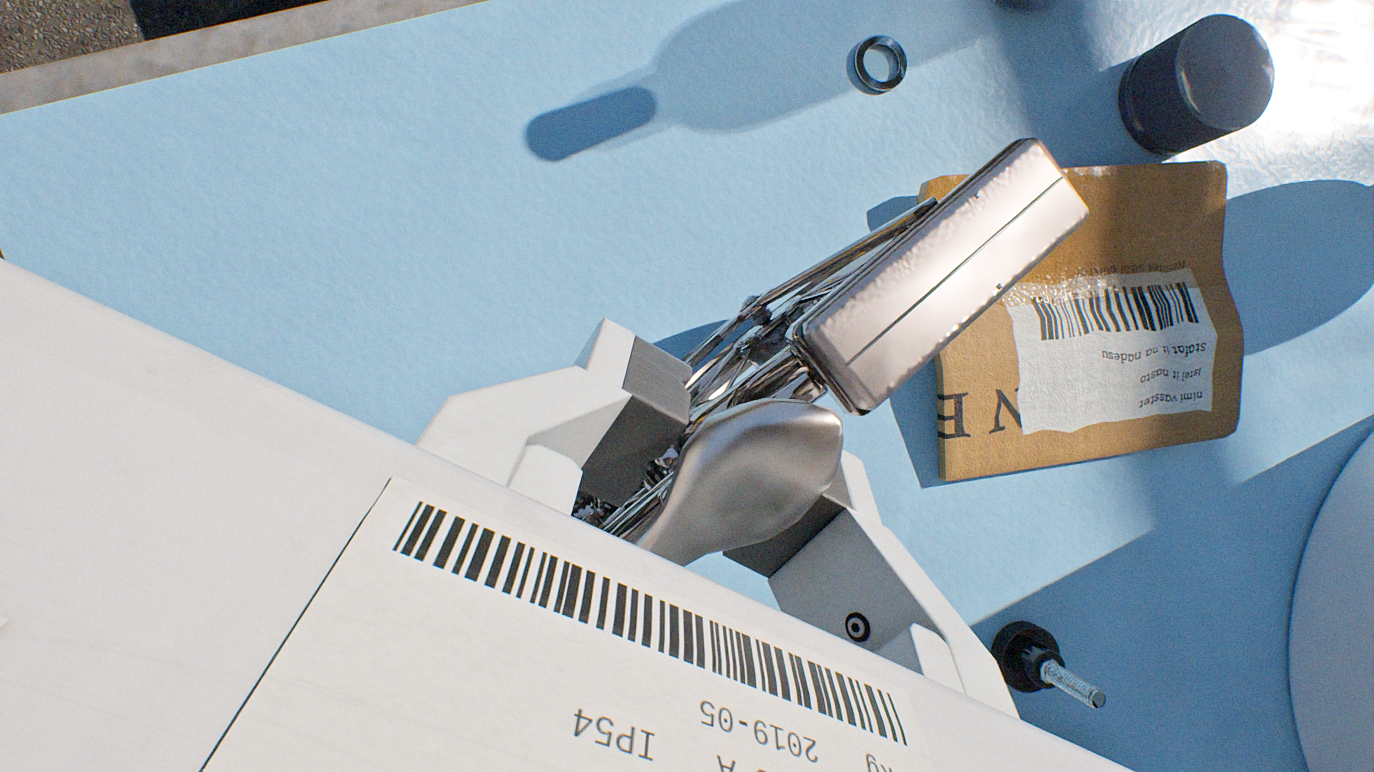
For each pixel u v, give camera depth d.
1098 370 0.200
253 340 0.164
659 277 0.184
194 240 0.162
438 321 0.172
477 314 0.174
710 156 0.187
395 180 0.171
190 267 0.161
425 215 0.172
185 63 0.162
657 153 0.184
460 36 0.174
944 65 0.201
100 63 0.159
